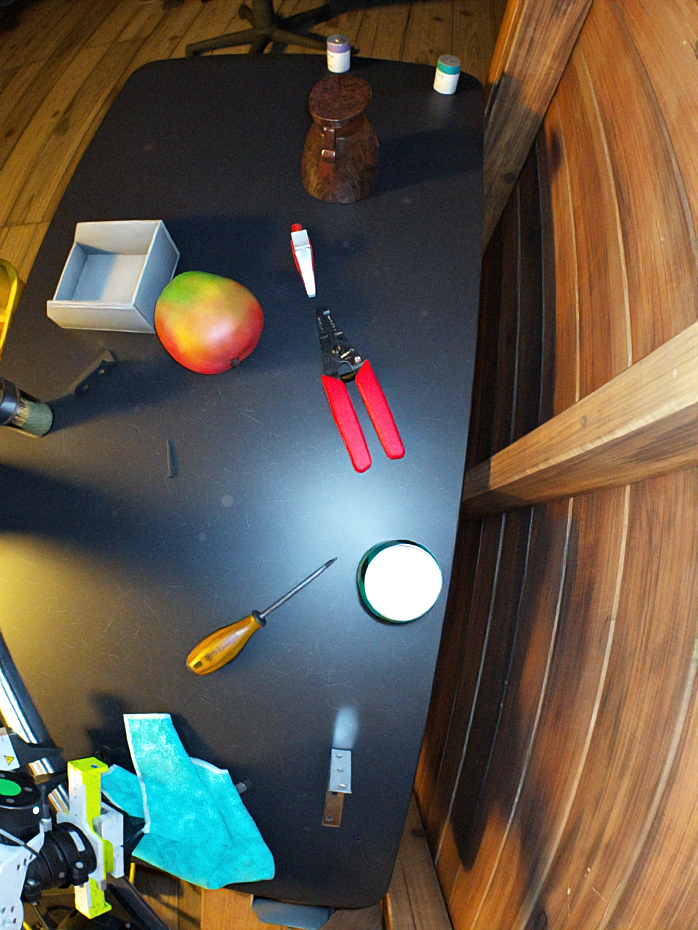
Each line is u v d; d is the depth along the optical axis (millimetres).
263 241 558
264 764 474
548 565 551
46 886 256
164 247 507
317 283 550
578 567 470
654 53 302
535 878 354
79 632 493
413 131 586
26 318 547
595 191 490
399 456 511
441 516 513
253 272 552
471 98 600
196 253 556
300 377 534
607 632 383
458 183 573
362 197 562
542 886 334
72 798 337
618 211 437
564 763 391
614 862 253
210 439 524
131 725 470
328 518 513
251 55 616
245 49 1509
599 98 449
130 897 416
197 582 503
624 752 302
